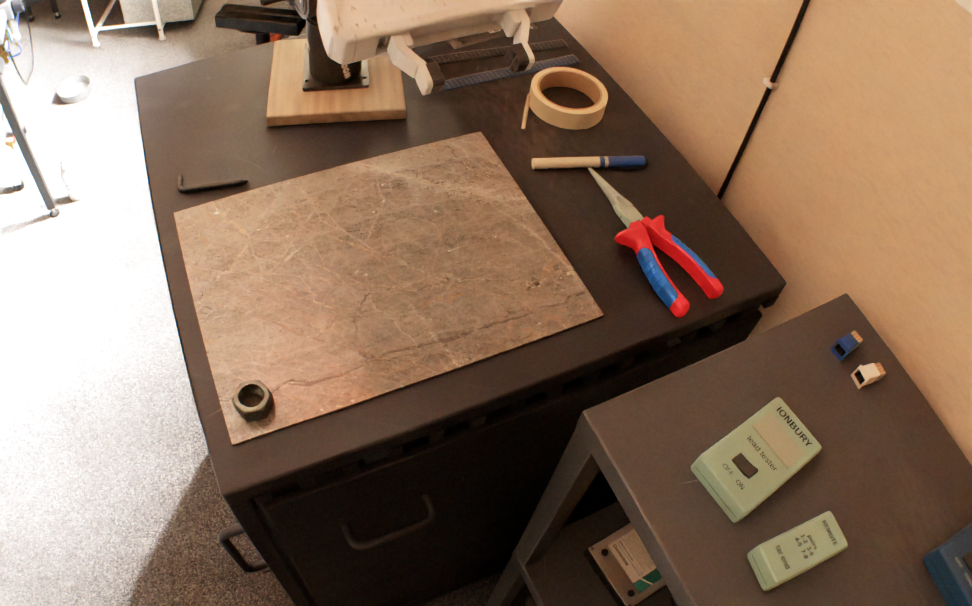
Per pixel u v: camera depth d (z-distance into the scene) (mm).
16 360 1493
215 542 1311
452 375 609
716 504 537
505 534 1017
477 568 1130
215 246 665
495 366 618
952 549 489
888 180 622
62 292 1625
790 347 638
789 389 609
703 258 719
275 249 669
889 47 567
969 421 593
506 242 701
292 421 564
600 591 881
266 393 558
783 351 635
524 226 716
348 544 744
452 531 877
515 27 528
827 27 629
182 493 1363
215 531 1325
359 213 706
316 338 614
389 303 644
